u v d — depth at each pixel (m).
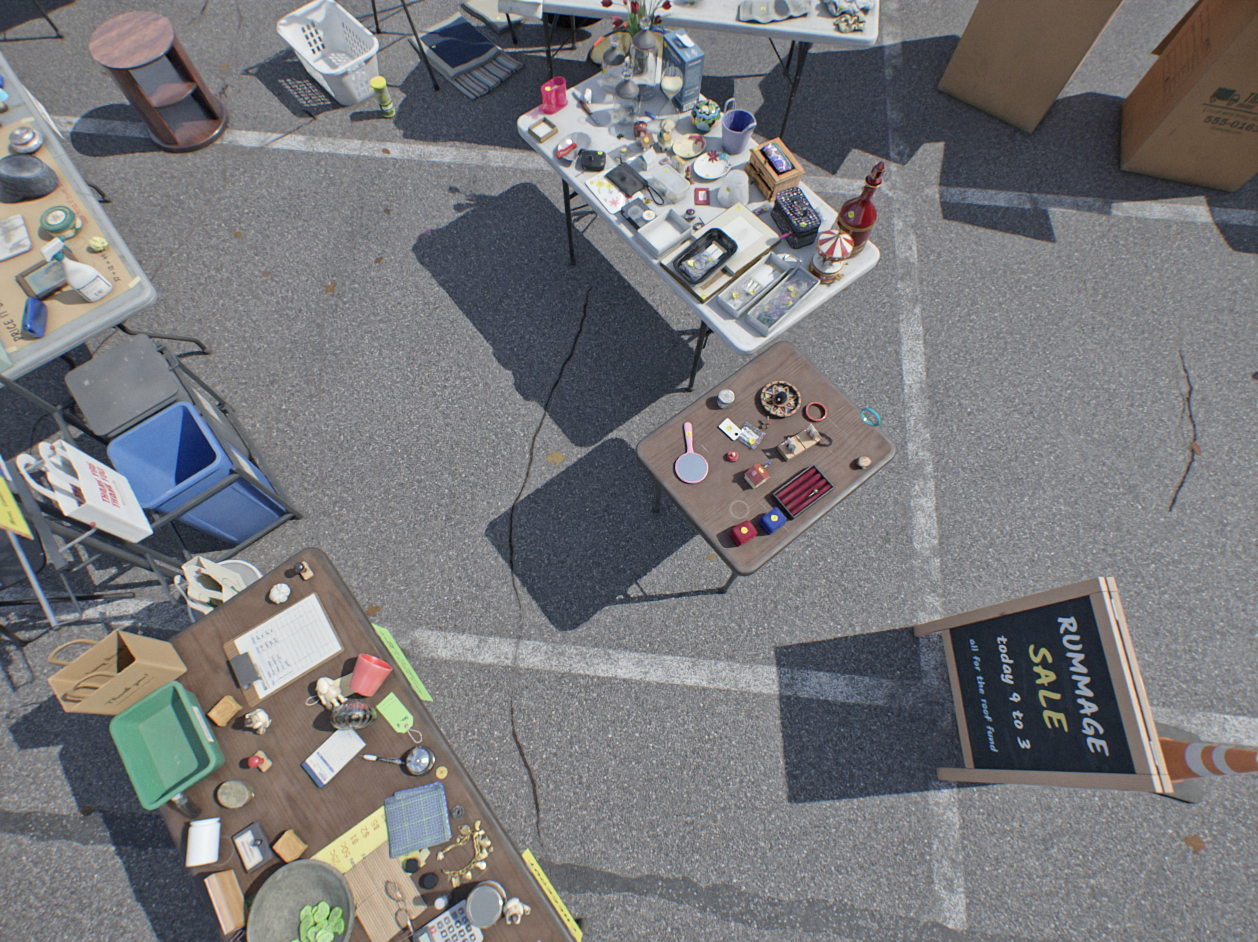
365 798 2.022
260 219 3.757
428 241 3.703
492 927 1.902
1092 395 3.359
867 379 3.391
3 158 2.787
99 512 2.044
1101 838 2.644
